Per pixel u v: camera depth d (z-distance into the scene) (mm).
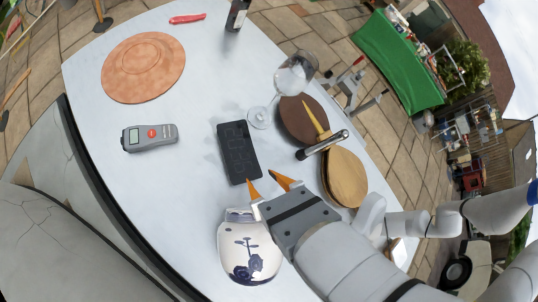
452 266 2324
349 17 3116
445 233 348
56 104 296
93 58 375
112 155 362
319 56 2276
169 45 484
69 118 350
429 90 2316
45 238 118
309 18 2496
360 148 680
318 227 176
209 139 476
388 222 553
